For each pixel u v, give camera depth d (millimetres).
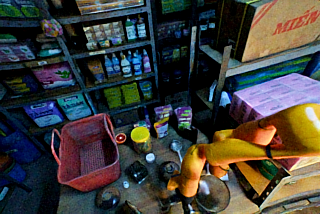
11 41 1573
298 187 934
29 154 2293
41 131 2088
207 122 1553
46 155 2426
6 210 1975
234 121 936
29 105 1952
